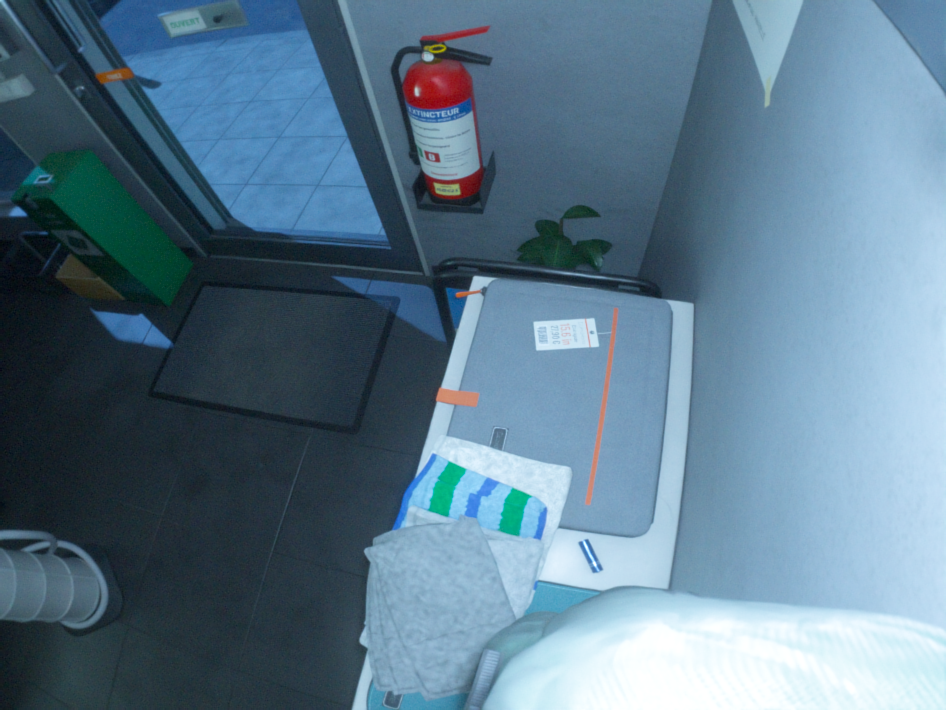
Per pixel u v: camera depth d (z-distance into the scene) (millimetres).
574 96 1087
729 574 420
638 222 1458
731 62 655
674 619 96
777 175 465
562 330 737
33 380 1928
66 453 1741
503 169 1367
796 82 409
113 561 1524
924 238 222
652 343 719
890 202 258
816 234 367
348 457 1660
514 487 624
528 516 586
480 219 1598
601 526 607
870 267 280
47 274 1972
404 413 1719
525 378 708
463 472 631
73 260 2036
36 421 1824
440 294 1074
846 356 301
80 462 1718
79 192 1442
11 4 906
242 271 2085
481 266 1010
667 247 1143
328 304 1951
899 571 196
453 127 1064
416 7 927
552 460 650
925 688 61
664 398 681
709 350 663
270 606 1436
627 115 1105
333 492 1606
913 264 232
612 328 733
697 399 683
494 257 1782
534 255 1290
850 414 284
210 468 1674
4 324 2117
